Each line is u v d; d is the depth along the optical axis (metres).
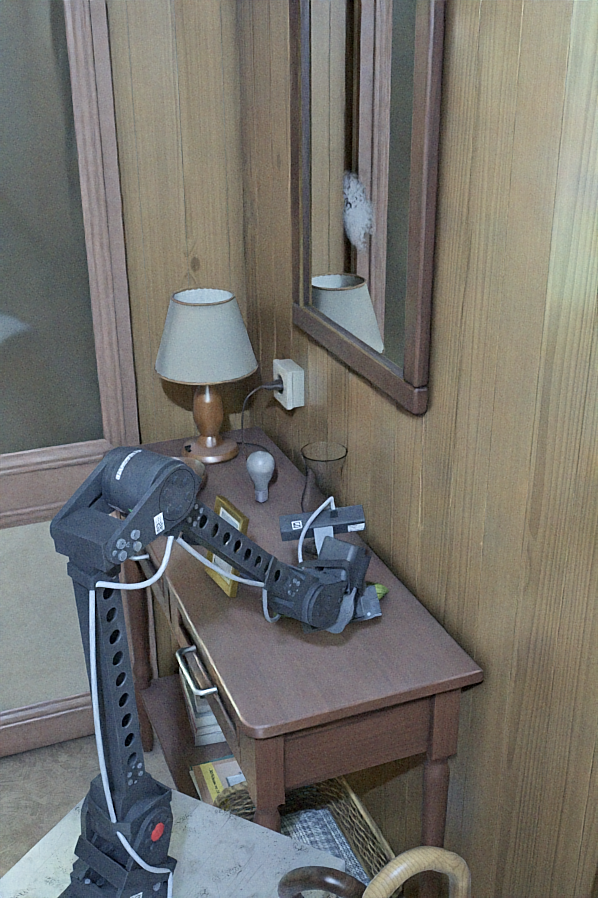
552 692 1.356
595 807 1.303
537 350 1.264
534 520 1.331
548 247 1.208
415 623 1.617
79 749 2.538
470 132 1.330
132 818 1.115
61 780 2.439
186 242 2.233
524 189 1.236
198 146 2.160
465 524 1.511
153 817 1.120
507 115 1.245
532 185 1.219
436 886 1.699
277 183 2.025
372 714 1.508
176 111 2.117
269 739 1.436
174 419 2.381
